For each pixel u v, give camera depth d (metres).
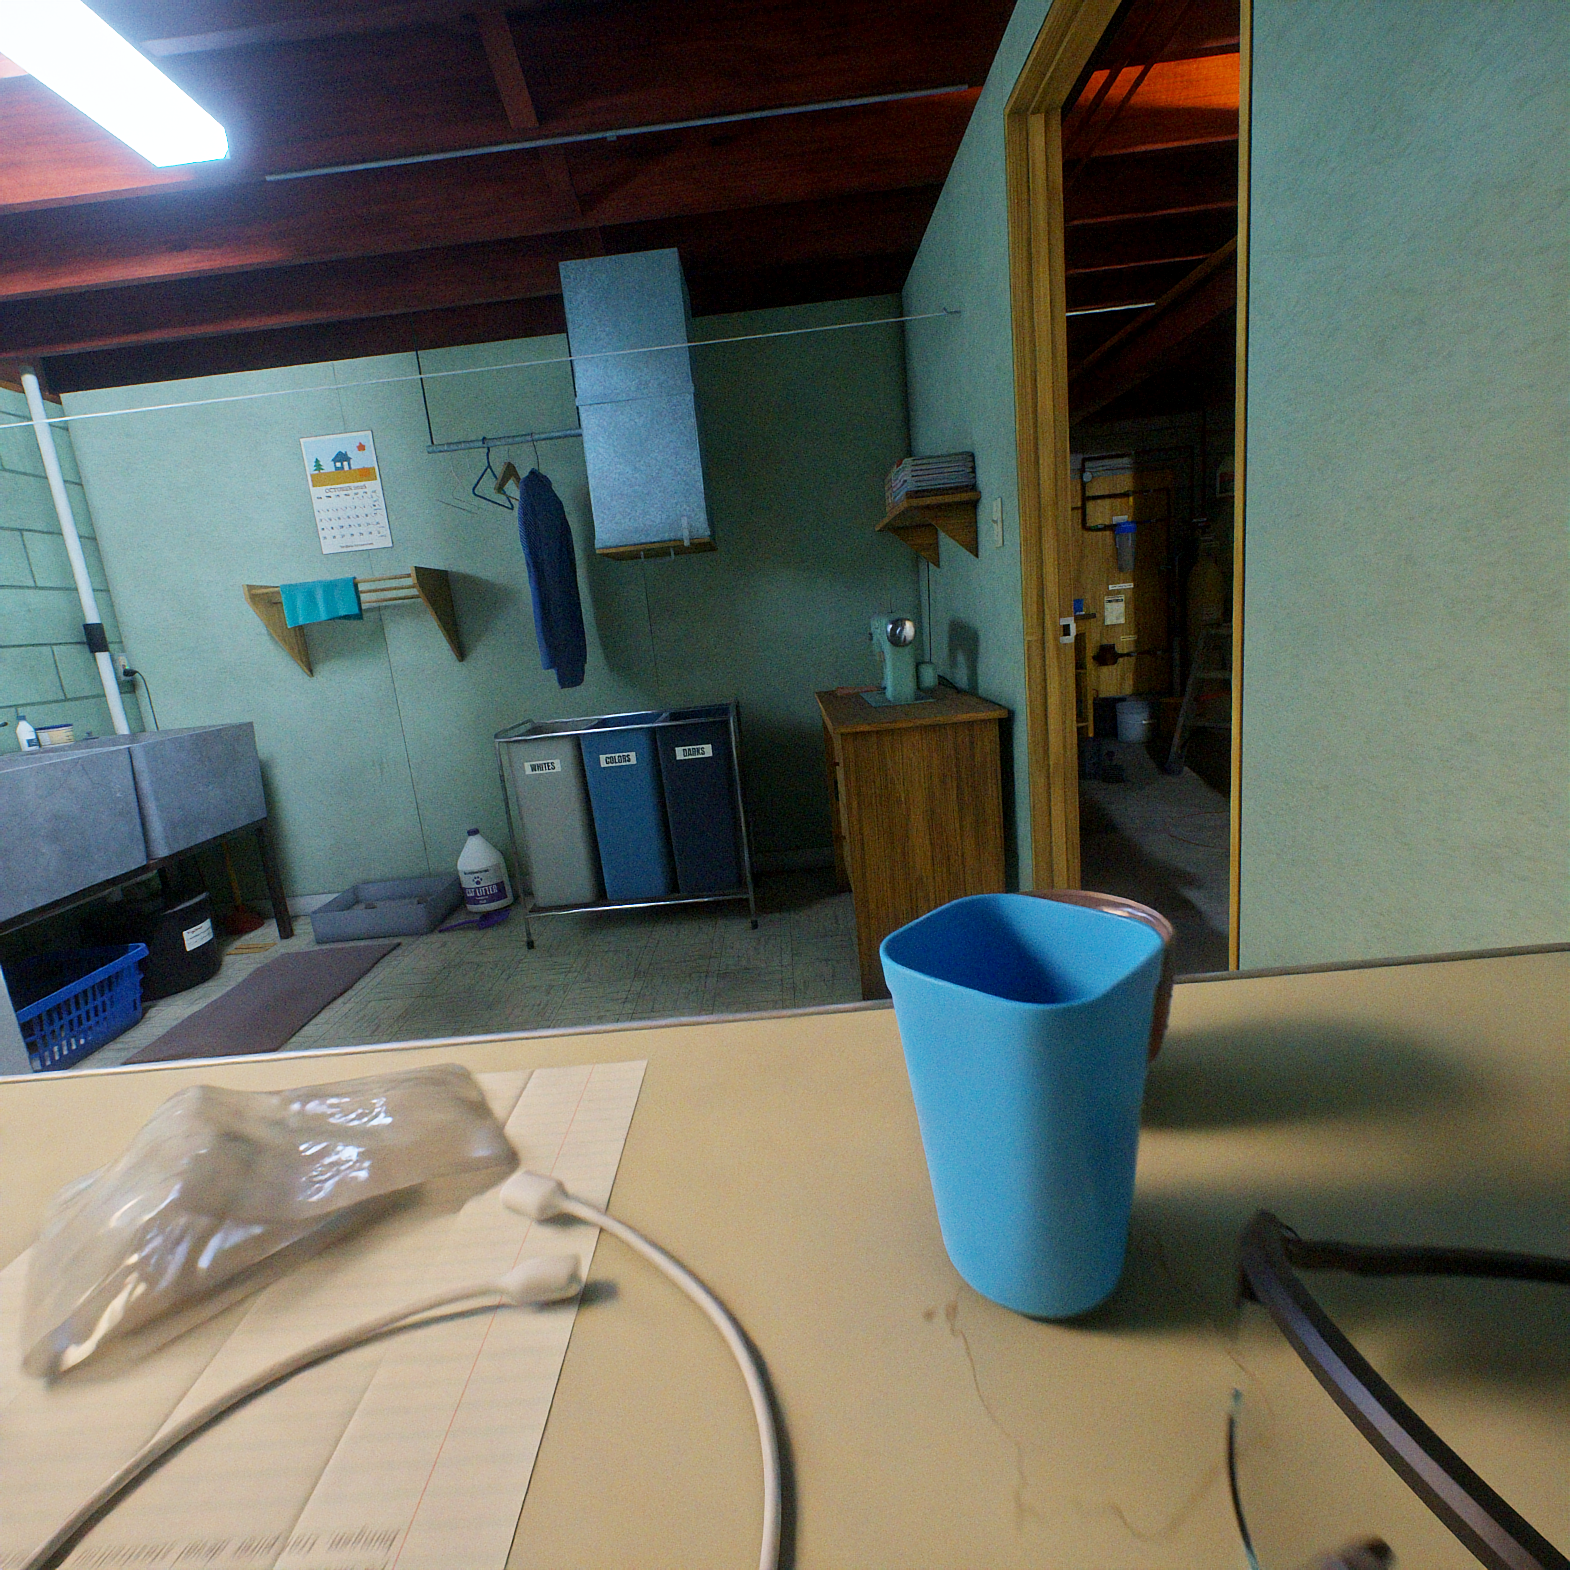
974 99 2.113
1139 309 3.675
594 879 2.797
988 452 2.021
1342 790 0.847
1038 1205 0.201
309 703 3.269
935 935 0.243
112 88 1.427
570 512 3.101
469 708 3.260
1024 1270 0.209
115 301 2.628
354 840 3.381
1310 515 0.855
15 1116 0.378
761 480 3.064
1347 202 0.761
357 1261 0.264
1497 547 0.640
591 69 1.763
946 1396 0.199
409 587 3.001
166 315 2.633
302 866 3.408
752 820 3.329
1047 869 1.971
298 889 3.429
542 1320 0.233
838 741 2.144
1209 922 2.442
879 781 2.063
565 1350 0.223
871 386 2.990
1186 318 3.212
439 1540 0.178
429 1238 0.271
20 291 2.252
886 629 2.266
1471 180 0.632
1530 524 0.611
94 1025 2.348
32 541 2.883
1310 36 0.788
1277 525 0.912
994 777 2.055
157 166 1.659
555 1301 0.239
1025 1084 0.191
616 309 2.425
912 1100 0.318
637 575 3.143
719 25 1.742
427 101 1.782
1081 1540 0.166
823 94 1.764
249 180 1.847
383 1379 0.220
